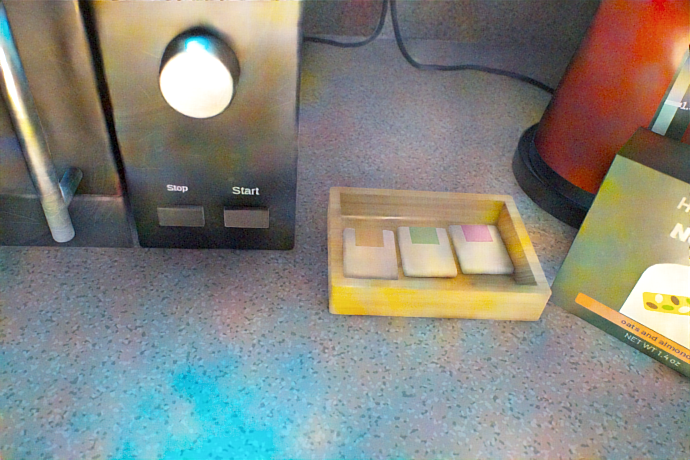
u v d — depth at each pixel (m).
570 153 0.471
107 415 0.322
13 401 0.324
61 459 0.301
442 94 0.652
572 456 0.325
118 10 0.290
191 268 0.413
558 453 0.326
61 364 0.344
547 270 0.442
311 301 0.398
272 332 0.375
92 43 0.307
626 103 0.424
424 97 0.642
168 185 0.366
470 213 0.465
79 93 0.320
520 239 0.422
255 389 0.342
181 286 0.399
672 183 0.319
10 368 0.340
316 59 0.695
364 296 0.379
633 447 0.332
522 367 0.370
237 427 0.322
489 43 0.773
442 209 0.462
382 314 0.392
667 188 0.322
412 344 0.377
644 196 0.333
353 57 0.708
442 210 0.462
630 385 0.366
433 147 0.564
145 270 0.408
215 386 0.341
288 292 0.403
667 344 0.370
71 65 0.308
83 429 0.314
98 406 0.325
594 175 0.460
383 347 0.373
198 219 0.382
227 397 0.336
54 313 0.373
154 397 0.333
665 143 0.345
